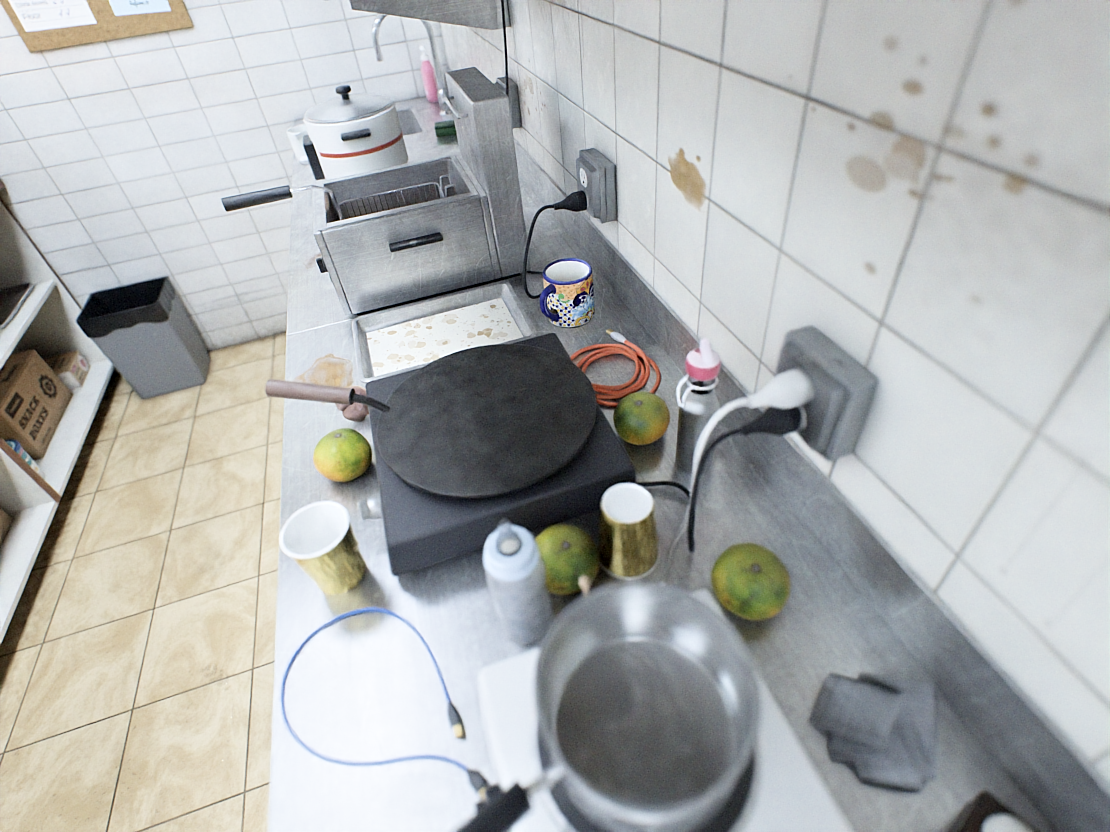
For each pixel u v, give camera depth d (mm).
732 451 820
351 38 2215
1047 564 428
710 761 460
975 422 453
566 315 1063
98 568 1898
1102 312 348
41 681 1627
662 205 867
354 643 661
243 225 2501
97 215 2314
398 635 663
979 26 370
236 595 1773
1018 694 478
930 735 527
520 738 502
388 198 1276
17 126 2075
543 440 742
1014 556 453
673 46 718
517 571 556
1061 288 366
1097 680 415
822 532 688
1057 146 347
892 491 564
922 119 425
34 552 1851
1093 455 375
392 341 1096
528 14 1216
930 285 458
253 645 1646
